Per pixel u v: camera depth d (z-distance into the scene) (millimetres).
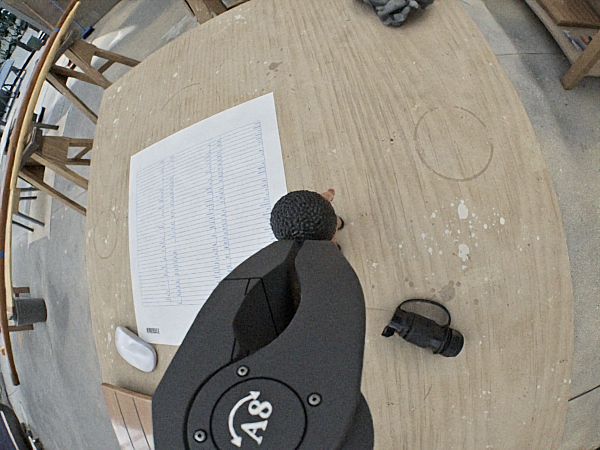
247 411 60
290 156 331
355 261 289
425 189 274
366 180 297
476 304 240
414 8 299
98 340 425
